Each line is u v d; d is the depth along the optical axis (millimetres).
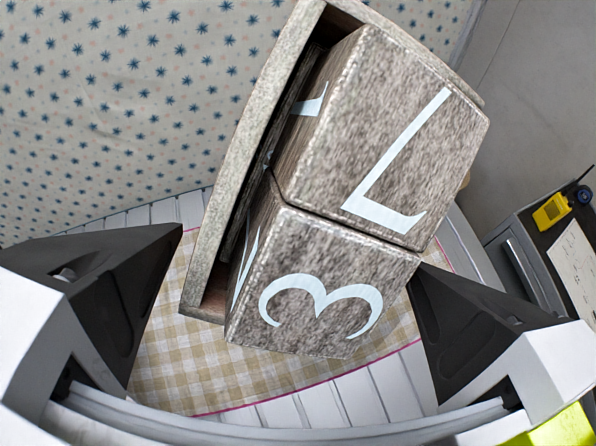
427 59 69
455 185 72
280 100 112
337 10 61
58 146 299
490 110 1012
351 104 57
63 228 444
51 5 140
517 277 552
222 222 80
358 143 62
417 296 91
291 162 69
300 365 374
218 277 114
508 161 1005
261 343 82
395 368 376
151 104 330
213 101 372
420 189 70
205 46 290
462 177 72
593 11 319
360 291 80
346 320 84
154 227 81
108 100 290
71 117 276
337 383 362
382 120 60
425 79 57
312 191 64
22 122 230
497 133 1019
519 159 939
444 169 69
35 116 238
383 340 400
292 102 102
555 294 431
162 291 416
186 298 88
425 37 368
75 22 177
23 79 186
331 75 63
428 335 78
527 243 507
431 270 90
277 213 65
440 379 65
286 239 67
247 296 73
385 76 56
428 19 334
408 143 64
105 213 472
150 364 349
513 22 675
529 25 612
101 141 338
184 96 344
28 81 193
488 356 50
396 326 412
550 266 471
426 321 82
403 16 324
